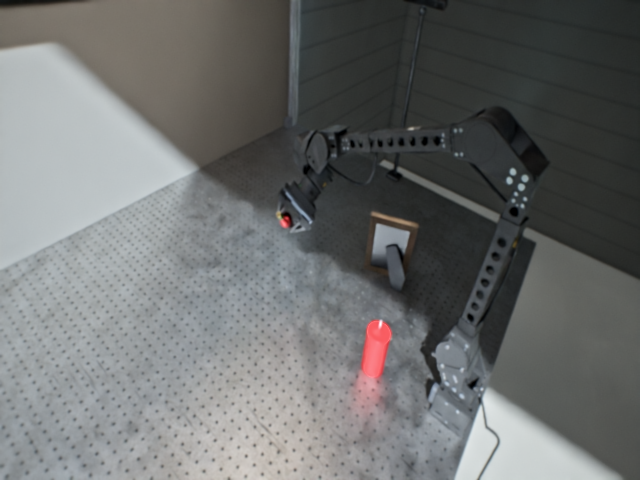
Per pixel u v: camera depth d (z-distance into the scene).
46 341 0.921
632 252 2.618
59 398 0.824
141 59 1.201
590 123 2.488
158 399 0.844
